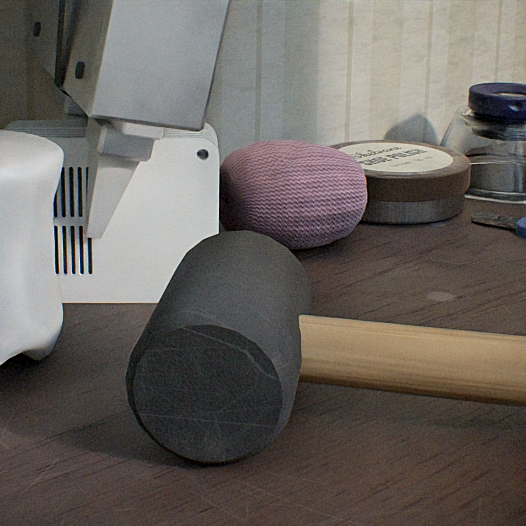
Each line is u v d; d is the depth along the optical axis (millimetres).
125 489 332
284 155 527
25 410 378
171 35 406
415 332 362
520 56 752
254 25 596
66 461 346
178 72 411
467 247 542
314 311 464
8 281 383
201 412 336
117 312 460
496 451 355
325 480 338
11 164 379
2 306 383
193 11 406
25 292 388
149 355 334
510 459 350
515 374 354
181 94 414
